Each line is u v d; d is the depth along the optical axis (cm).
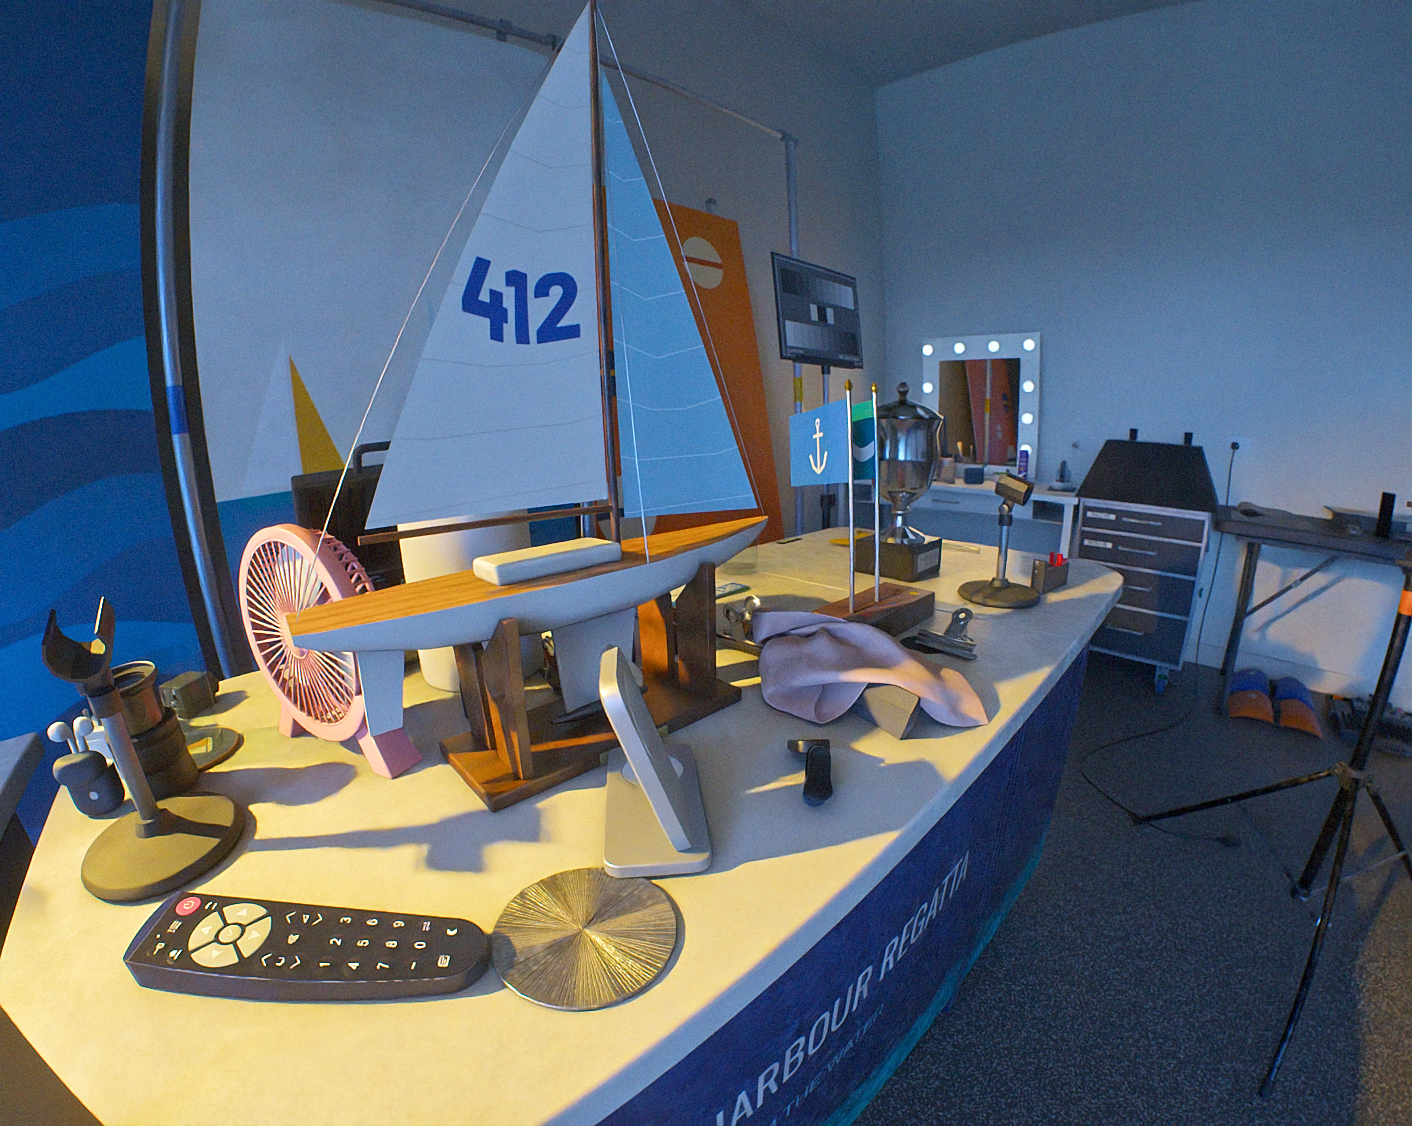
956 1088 75.8
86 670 27.3
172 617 100.1
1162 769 152.9
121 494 89.7
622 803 38.7
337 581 39.2
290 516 114.5
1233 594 206.3
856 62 240.0
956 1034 85.7
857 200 270.5
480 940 26.8
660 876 33.4
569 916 29.9
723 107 169.2
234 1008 21.9
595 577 41.9
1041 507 250.5
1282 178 149.6
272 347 104.8
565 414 44.3
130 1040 18.6
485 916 30.0
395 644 34.8
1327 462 167.3
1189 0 144.5
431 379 36.6
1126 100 182.5
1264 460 186.4
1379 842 101.3
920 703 47.9
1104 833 130.7
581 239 41.6
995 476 255.8
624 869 32.6
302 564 40.3
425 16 123.2
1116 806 140.2
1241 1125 55.6
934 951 68.9
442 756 47.0
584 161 40.0
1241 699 178.3
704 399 53.1
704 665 52.8
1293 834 113.9
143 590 95.3
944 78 236.8
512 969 26.2
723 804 40.2
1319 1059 59.9
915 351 296.3
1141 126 182.4
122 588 92.3
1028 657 61.7
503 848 35.9
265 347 103.8
